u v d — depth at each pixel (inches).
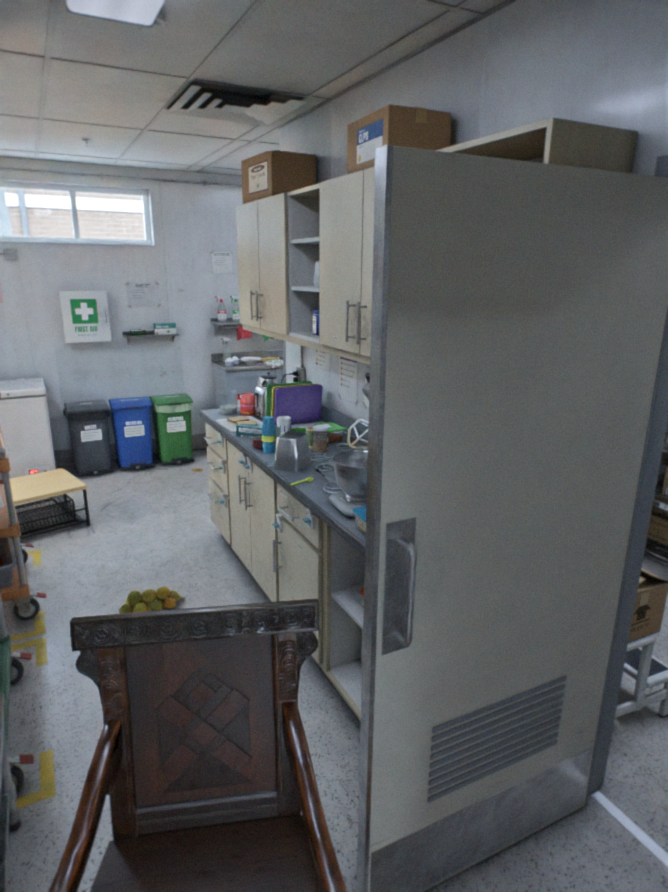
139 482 205.37
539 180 50.76
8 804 74.78
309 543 100.77
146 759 59.07
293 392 136.44
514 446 57.76
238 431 129.36
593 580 69.19
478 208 48.77
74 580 140.64
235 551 142.72
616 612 73.02
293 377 152.20
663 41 60.56
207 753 59.93
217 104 124.83
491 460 56.89
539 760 74.04
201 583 139.86
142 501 188.67
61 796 83.19
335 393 137.91
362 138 91.95
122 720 57.66
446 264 48.82
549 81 73.69
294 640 59.35
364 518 80.33
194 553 154.56
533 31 74.93
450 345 51.16
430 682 61.31
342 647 102.85
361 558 99.55
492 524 59.25
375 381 49.43
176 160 193.69
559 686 71.56
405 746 62.19
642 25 62.31
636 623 89.28
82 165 199.86
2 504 117.31
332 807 81.90
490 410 55.16
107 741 55.18
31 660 111.89
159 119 140.76
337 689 98.34
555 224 52.80
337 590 99.06
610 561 69.70
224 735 59.96
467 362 52.47
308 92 118.27
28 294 202.74
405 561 55.28
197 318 230.26
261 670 59.66
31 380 202.60
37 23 85.90
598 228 55.19
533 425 58.17
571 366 58.36
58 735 94.03
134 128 149.67
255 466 120.64
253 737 60.56
